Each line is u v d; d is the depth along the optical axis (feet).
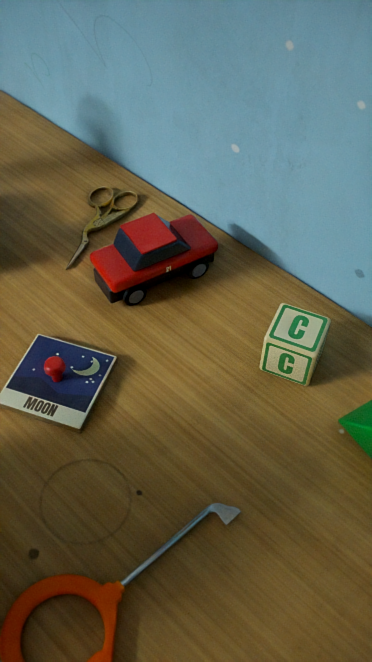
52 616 1.257
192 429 1.528
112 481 1.442
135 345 1.685
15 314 1.749
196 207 2.011
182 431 1.524
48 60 2.137
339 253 1.677
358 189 1.513
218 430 1.526
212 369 1.638
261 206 1.792
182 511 1.398
